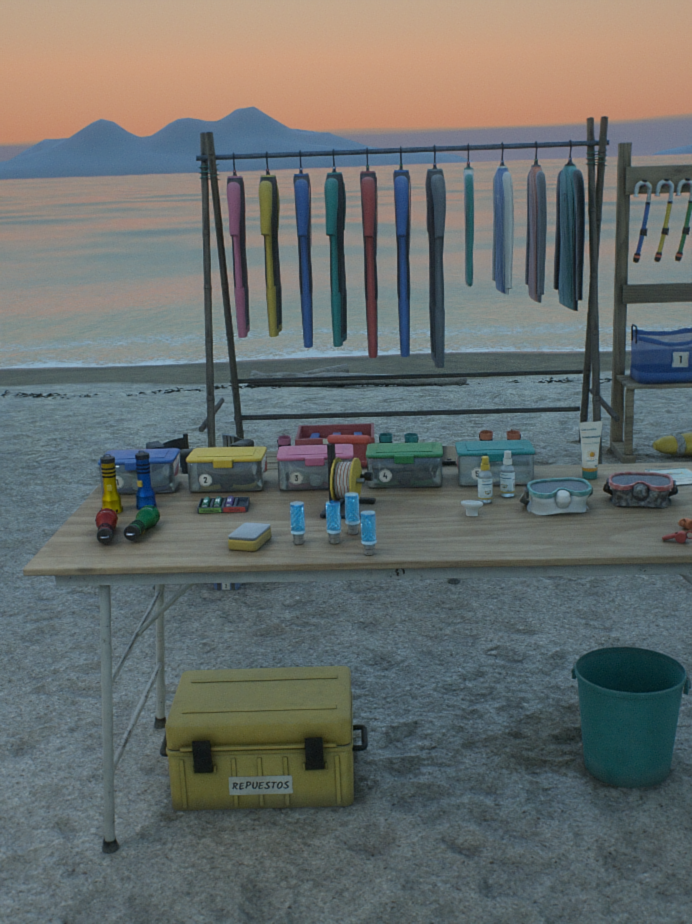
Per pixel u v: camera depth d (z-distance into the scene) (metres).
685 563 2.387
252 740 2.766
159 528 2.660
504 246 5.556
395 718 3.256
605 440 6.353
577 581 4.256
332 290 5.613
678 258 5.776
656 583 4.207
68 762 3.079
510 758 3.015
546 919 2.372
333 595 4.207
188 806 2.815
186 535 2.602
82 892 2.518
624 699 2.766
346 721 2.757
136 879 2.558
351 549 2.465
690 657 3.579
